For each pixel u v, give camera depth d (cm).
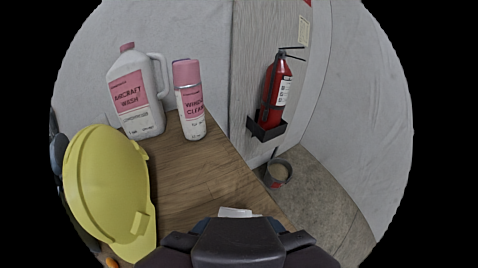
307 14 35.7
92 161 6.1
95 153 7.0
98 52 12.9
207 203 18.3
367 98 52.6
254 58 46.2
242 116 64.8
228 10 29.9
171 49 32.2
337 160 105.0
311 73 79.8
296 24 40.0
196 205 17.7
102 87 22.6
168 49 31.6
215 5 26.5
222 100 57.7
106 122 21.8
